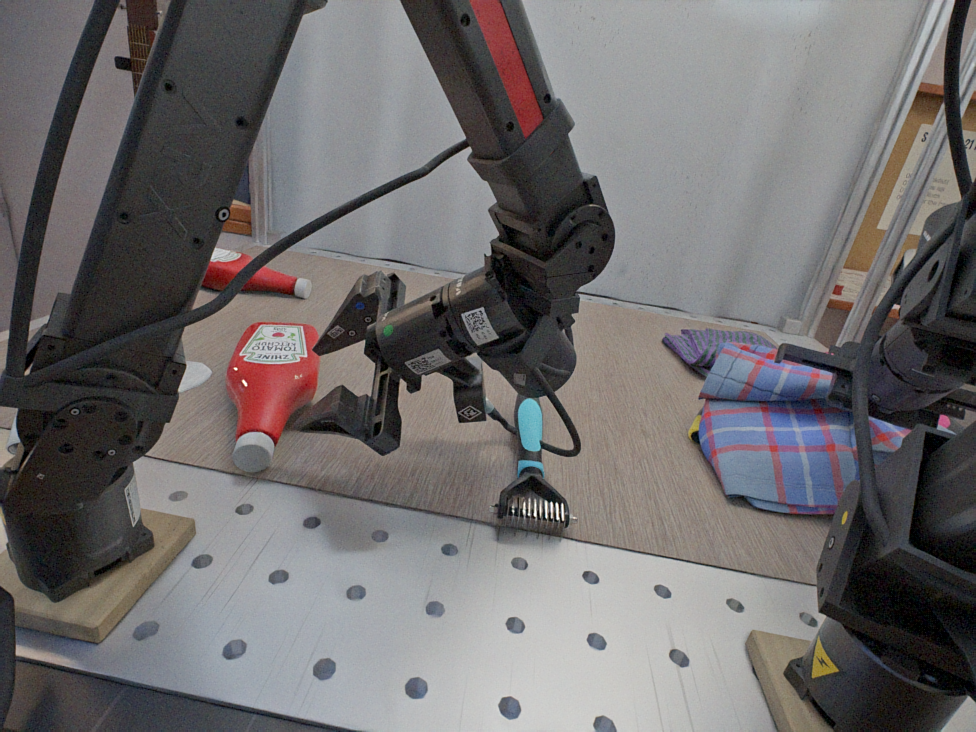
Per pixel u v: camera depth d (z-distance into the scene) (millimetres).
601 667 305
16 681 256
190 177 238
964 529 200
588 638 327
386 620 314
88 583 288
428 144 980
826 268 945
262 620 302
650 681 301
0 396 227
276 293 796
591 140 948
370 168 1003
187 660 275
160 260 246
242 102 237
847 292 1103
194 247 253
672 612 350
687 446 550
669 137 931
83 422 246
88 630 271
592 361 727
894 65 847
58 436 243
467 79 291
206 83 227
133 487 300
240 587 320
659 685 300
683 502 460
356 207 312
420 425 514
